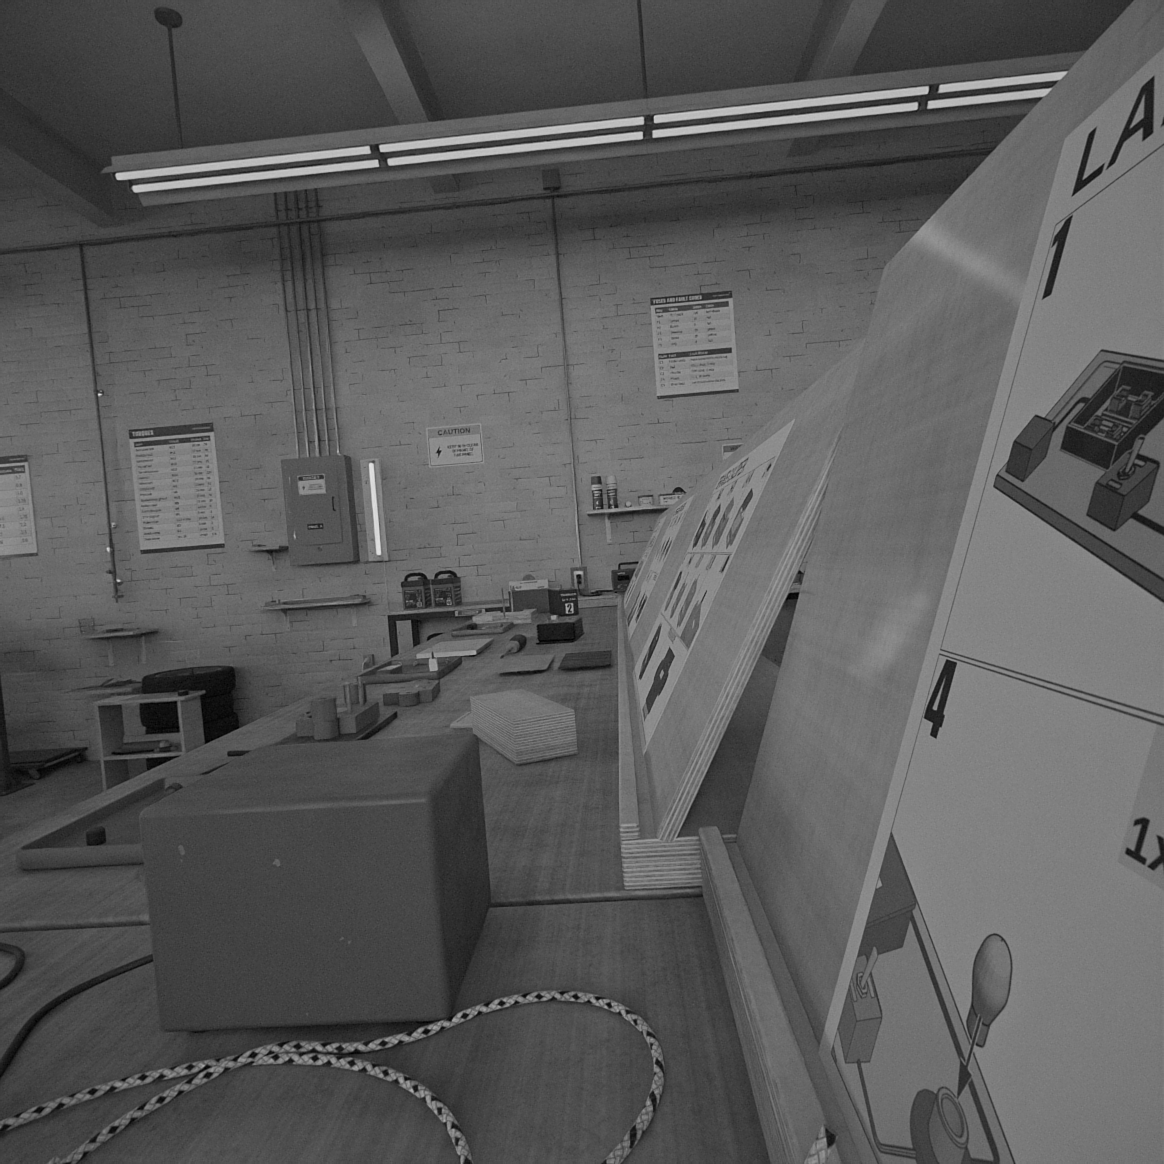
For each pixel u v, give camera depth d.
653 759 0.560
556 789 0.641
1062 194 0.222
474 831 0.393
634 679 0.968
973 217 0.291
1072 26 3.962
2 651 4.892
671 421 4.610
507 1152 0.252
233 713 4.606
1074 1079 0.135
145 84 3.862
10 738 4.916
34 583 4.861
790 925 0.301
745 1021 0.274
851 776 0.276
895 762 0.242
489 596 4.714
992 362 0.243
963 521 0.234
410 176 3.534
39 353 4.793
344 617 4.767
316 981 0.321
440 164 3.500
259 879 0.320
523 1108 0.272
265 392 4.730
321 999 0.321
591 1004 0.331
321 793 0.326
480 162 3.496
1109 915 0.136
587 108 3.281
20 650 4.886
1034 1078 0.145
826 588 0.366
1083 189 0.210
